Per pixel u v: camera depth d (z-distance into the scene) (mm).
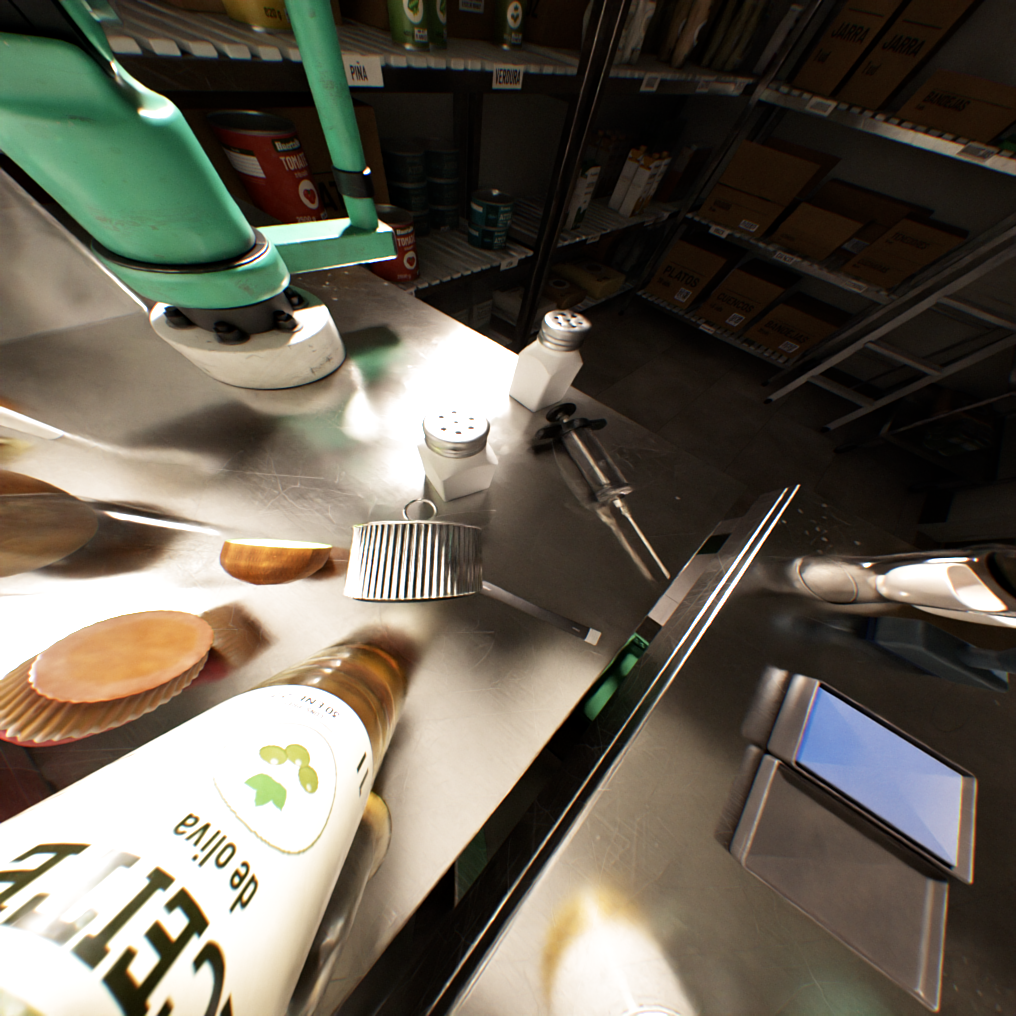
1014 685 212
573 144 796
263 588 184
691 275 1620
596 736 189
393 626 183
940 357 1545
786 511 264
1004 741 193
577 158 841
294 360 241
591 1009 123
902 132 963
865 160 1255
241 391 256
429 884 134
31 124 118
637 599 209
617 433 285
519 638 188
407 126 868
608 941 133
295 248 227
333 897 104
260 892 50
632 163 1182
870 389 1801
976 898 154
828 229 1232
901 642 198
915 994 131
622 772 162
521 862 152
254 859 53
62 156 127
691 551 233
